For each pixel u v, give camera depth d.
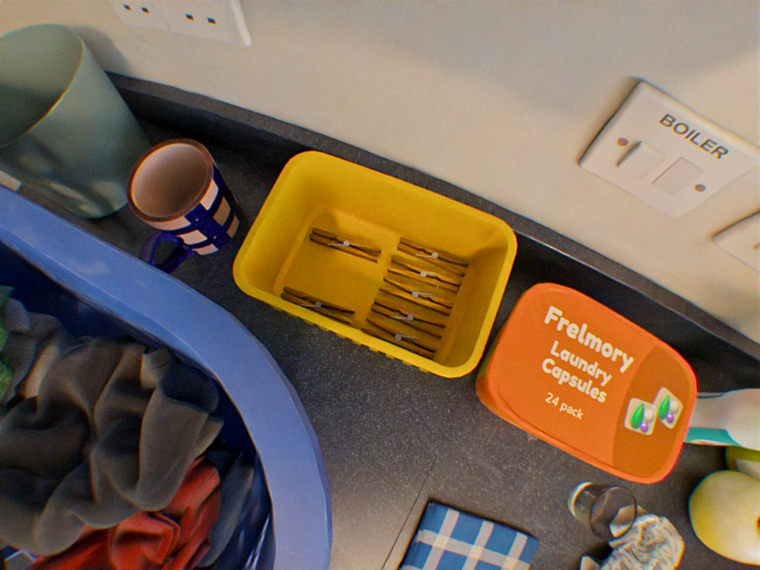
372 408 0.377
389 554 0.344
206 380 0.241
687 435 0.322
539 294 0.304
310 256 0.410
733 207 0.207
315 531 0.126
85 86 0.291
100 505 0.179
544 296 0.303
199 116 0.393
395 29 0.222
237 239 0.419
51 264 0.175
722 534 0.287
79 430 0.226
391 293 0.392
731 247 0.228
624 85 0.181
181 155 0.354
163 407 0.202
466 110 0.264
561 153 0.258
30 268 0.355
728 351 0.331
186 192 0.407
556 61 0.192
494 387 0.286
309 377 0.385
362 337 0.308
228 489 0.300
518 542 0.334
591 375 0.288
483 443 0.368
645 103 0.176
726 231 0.223
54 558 0.233
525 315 0.300
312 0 0.222
